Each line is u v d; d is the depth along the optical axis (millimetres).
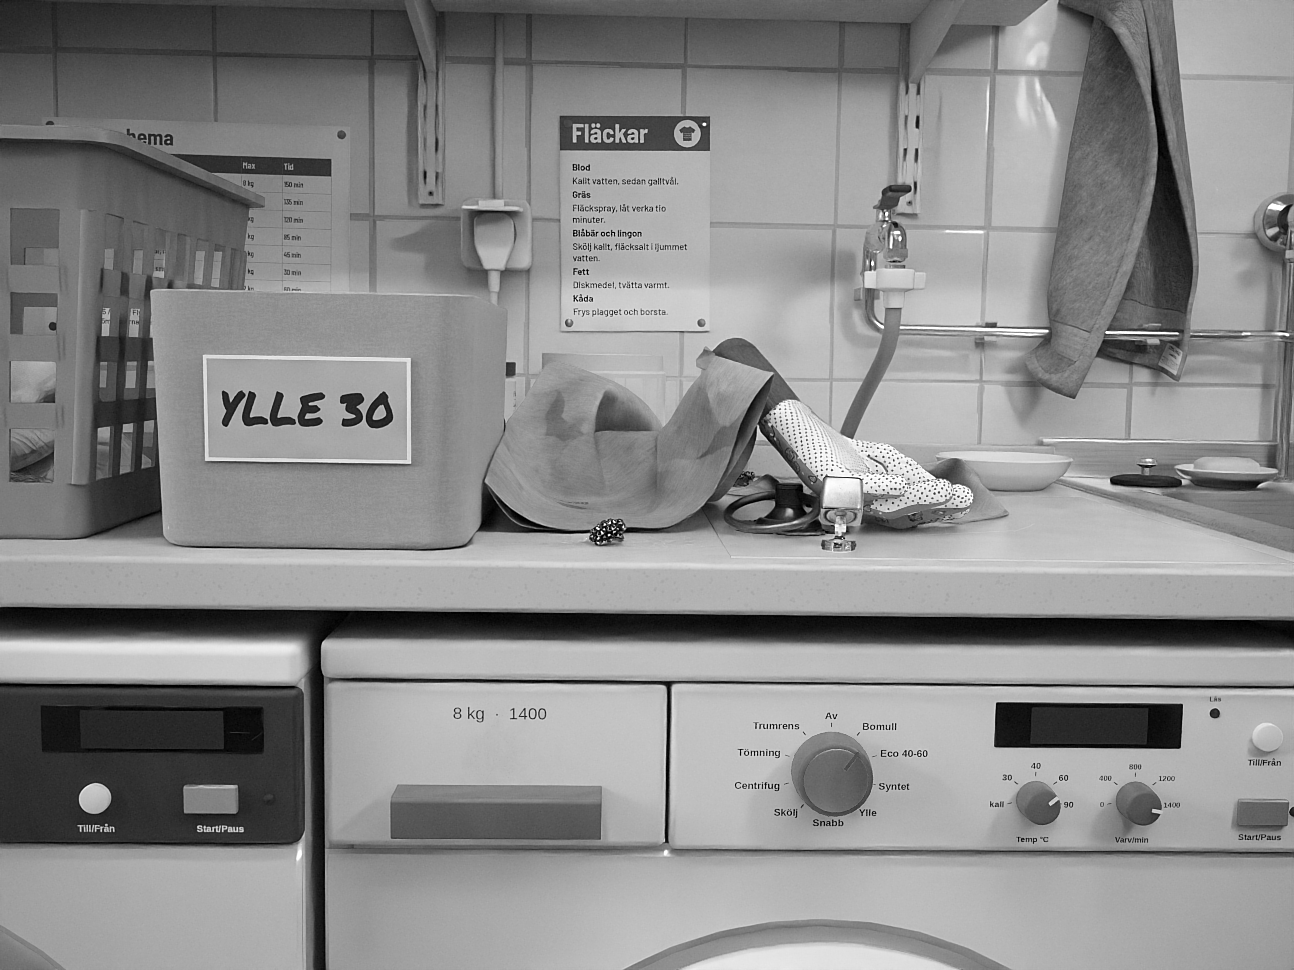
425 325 799
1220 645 830
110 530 885
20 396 989
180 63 1350
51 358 815
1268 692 828
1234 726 828
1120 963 846
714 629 853
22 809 789
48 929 801
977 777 826
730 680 816
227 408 799
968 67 1375
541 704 813
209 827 793
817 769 800
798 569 790
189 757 789
